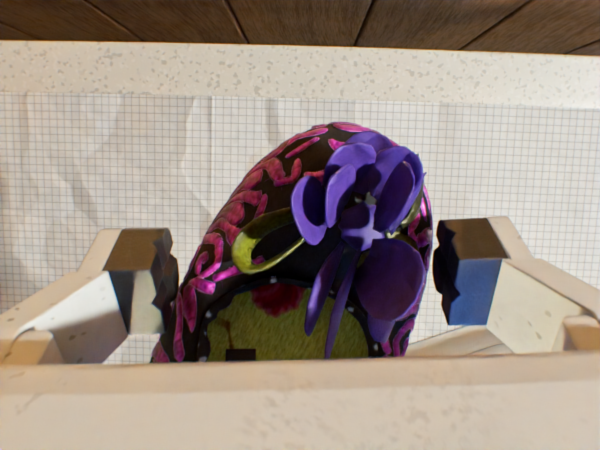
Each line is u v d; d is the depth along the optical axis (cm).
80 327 9.7
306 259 11.5
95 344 10.1
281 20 38.5
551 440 5.7
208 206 34.5
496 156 33.8
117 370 6.8
